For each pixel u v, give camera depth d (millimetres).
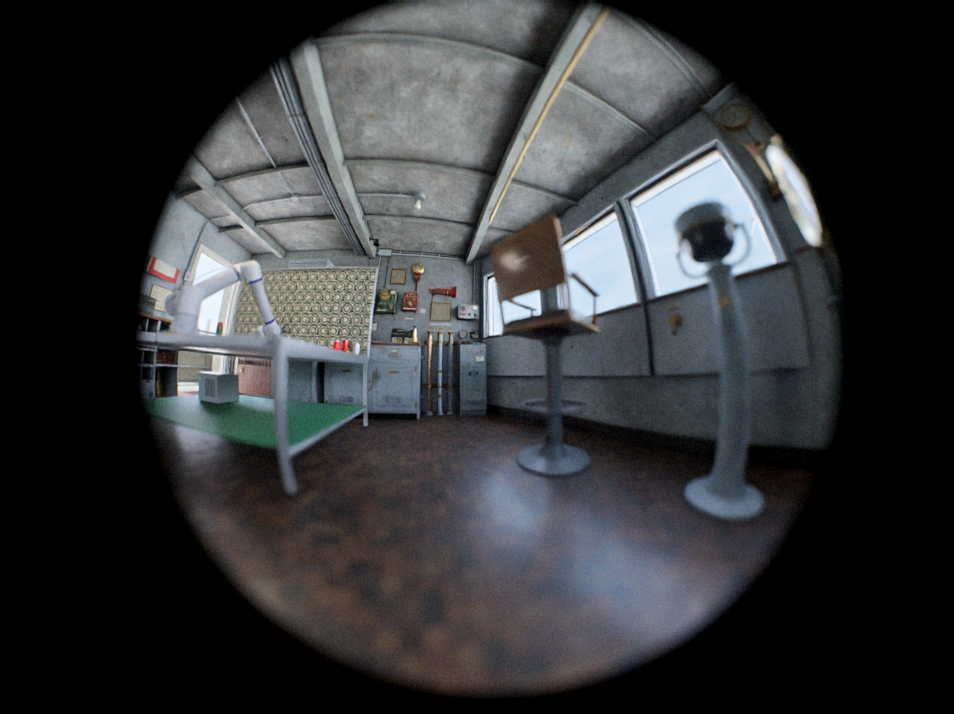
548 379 1212
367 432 1581
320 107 592
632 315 1292
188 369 1393
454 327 2855
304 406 1357
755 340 574
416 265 2722
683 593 177
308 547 330
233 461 560
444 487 859
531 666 119
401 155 1251
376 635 154
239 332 1374
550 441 1146
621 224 1325
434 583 332
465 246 2763
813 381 306
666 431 1047
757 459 492
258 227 1483
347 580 274
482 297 3001
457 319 2883
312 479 705
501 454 1287
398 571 352
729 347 494
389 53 456
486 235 2516
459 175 1546
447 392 2711
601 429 1519
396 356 2187
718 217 443
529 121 932
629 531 463
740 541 216
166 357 616
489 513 670
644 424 1204
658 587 225
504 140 1195
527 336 1398
